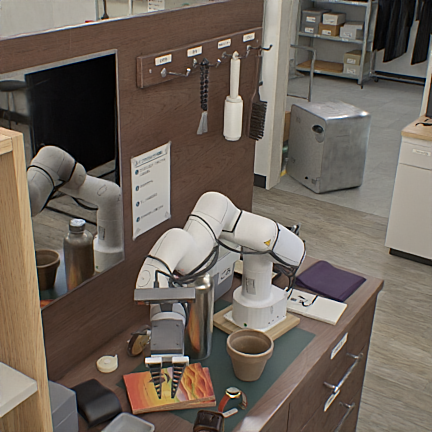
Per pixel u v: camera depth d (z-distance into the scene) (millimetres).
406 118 6780
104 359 1654
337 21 7993
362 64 7916
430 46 7867
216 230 1447
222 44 1800
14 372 1019
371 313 2100
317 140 4754
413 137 3659
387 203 4783
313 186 4906
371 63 7885
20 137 844
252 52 1951
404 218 3876
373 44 7513
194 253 1407
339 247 4136
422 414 2777
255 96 1958
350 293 1992
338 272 2101
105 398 1471
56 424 1362
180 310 1370
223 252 1993
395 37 7559
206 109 1736
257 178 4973
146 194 1709
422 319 3427
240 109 1848
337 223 4453
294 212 4596
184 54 1663
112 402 1470
